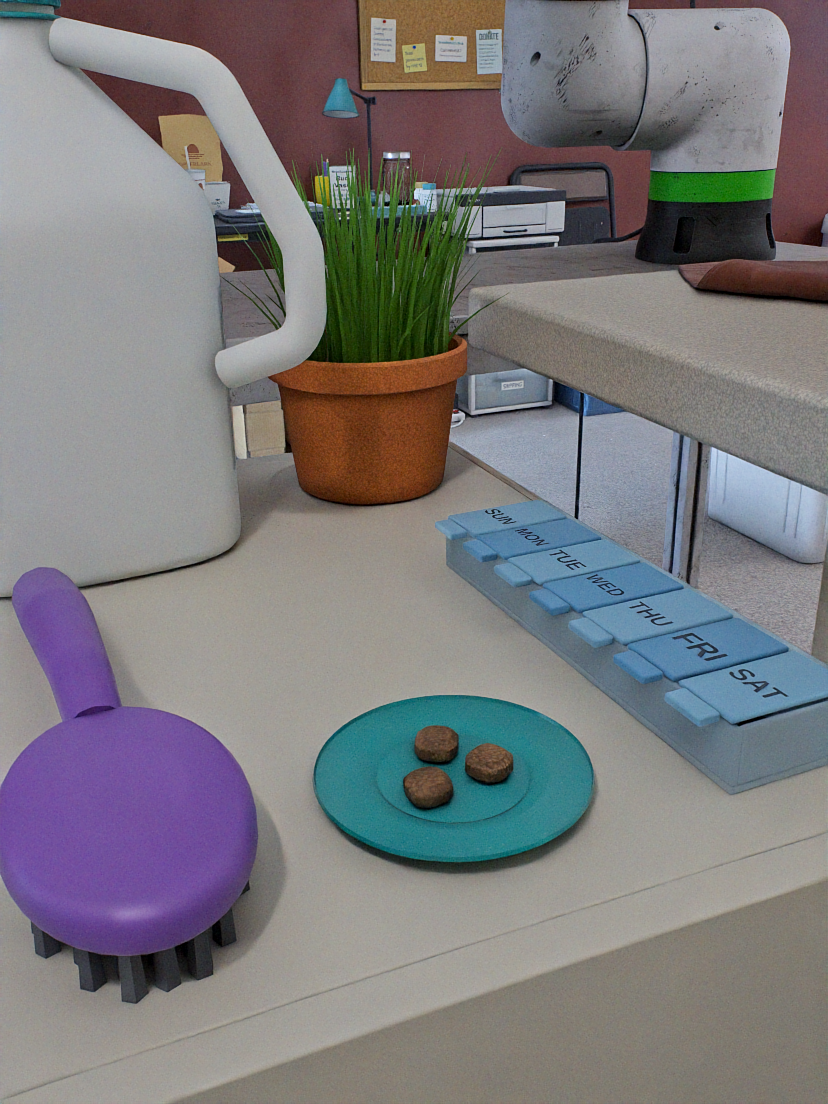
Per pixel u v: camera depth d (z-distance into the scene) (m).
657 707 0.383
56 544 0.472
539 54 1.051
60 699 0.332
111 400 0.461
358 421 0.560
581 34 1.036
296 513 0.578
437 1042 0.261
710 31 1.077
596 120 1.086
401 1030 0.255
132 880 0.253
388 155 3.406
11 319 0.433
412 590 0.481
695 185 1.134
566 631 0.440
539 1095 0.283
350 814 0.316
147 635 0.444
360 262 0.569
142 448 0.474
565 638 0.434
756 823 0.320
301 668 0.415
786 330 0.517
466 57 3.761
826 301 0.590
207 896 0.253
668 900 0.290
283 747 0.363
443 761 0.342
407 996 0.260
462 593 0.477
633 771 0.346
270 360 0.470
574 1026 0.279
